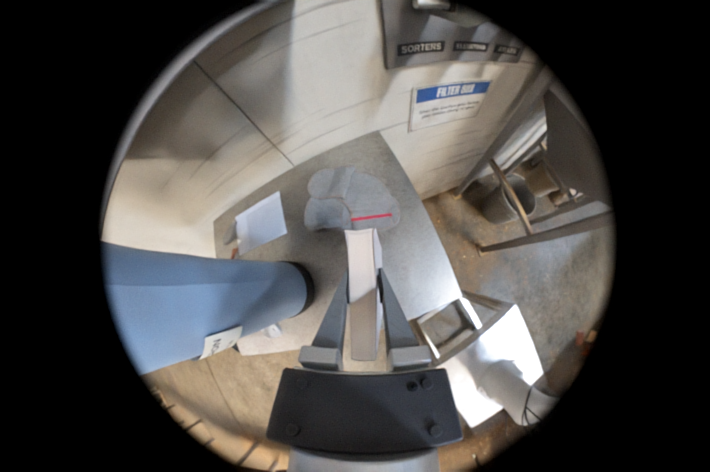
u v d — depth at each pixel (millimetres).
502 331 401
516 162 856
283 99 238
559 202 926
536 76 214
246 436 1045
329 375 68
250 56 134
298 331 336
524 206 830
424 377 64
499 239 1031
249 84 179
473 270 1040
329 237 359
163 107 114
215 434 1100
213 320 112
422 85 284
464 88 298
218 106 183
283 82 205
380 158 370
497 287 978
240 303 154
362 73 236
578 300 726
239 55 124
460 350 428
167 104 116
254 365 1206
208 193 360
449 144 575
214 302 120
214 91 154
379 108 339
